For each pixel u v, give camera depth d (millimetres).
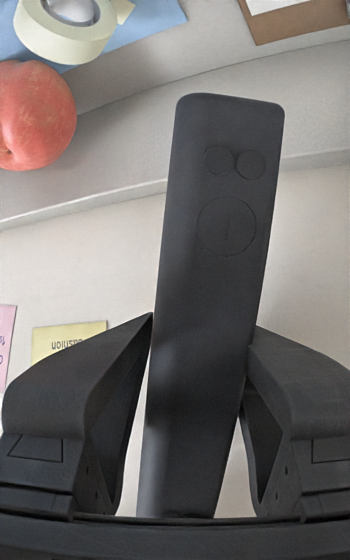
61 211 282
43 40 151
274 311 199
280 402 74
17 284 298
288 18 184
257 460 96
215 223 94
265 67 217
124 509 209
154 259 242
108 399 86
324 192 201
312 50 205
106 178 254
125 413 109
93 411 75
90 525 55
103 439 102
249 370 100
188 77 245
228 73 229
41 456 66
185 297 98
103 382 82
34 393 72
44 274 285
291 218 206
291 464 66
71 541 52
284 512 67
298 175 210
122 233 259
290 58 210
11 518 54
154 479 113
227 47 215
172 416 107
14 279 301
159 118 246
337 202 196
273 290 202
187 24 198
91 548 51
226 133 88
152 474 113
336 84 192
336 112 189
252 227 94
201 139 89
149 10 185
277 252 206
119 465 99
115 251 258
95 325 250
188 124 89
